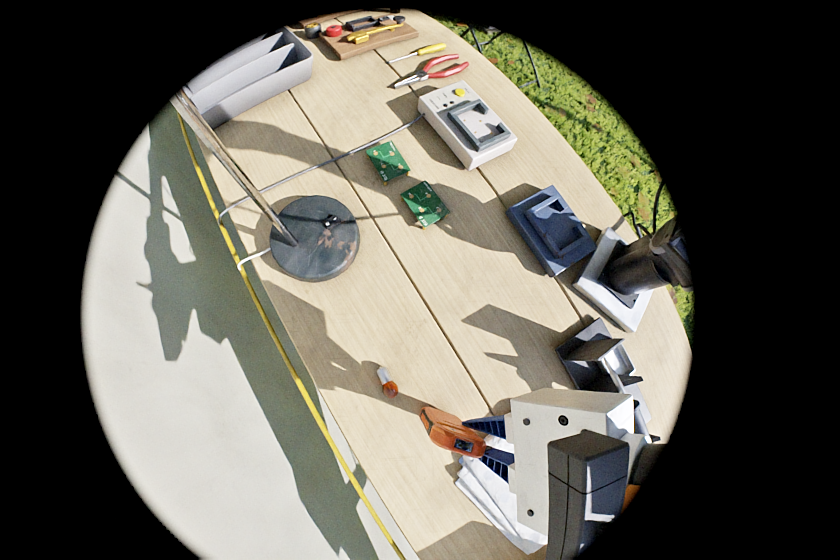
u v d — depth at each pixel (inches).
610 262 15.62
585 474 3.88
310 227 15.74
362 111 18.19
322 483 22.09
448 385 15.37
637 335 15.73
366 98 18.38
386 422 15.08
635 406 12.26
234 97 16.36
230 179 17.43
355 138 17.82
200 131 6.78
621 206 48.91
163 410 11.04
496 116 16.61
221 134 18.05
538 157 17.62
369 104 18.29
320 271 15.47
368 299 16.13
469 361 15.56
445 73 18.29
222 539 9.92
